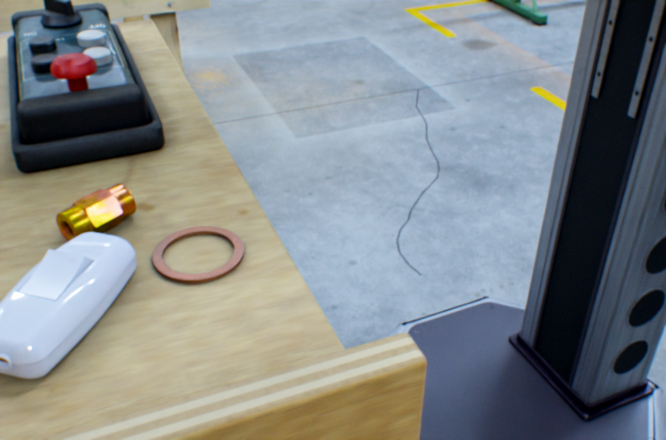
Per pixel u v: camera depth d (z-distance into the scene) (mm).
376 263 1701
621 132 798
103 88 394
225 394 187
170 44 1936
